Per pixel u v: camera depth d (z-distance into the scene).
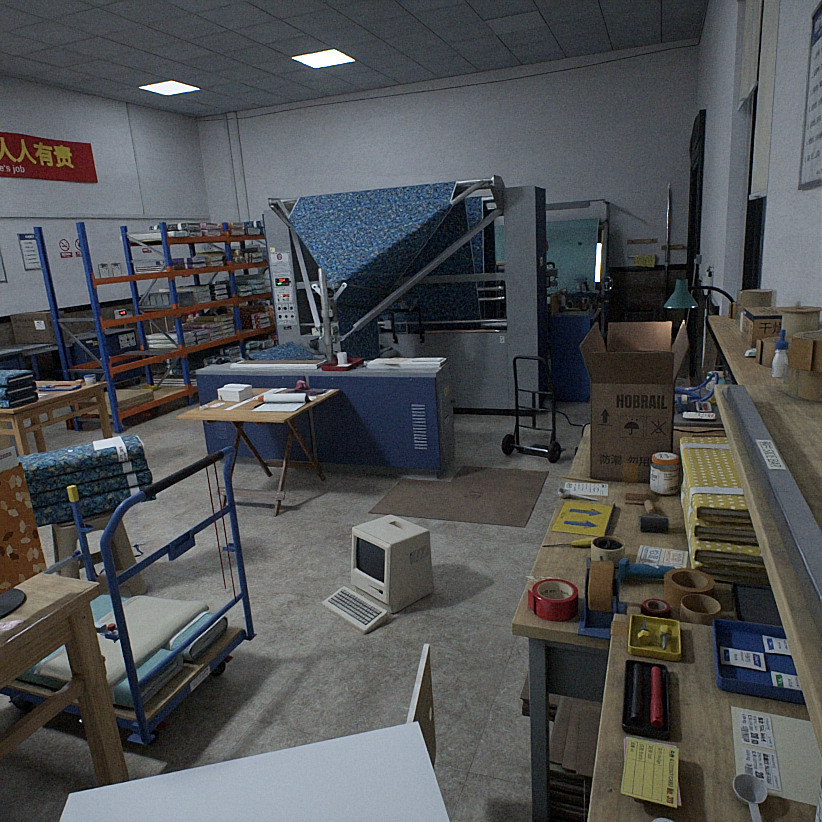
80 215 8.733
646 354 1.998
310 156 10.332
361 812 1.265
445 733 2.200
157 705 2.160
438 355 6.062
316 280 6.804
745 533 1.510
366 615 2.871
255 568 3.437
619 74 8.503
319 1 6.082
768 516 0.615
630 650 1.171
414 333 6.105
